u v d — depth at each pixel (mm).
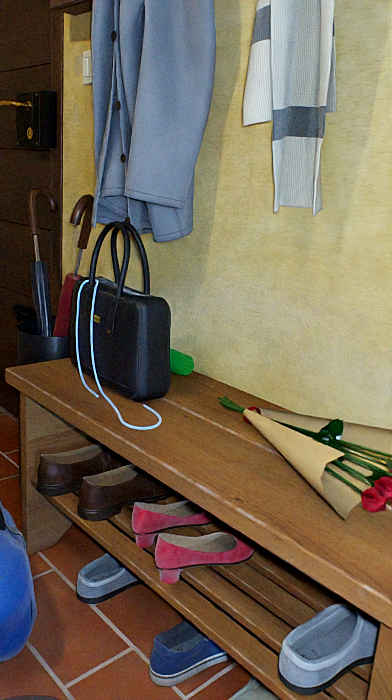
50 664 1121
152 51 1149
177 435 1043
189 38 1172
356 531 788
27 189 1894
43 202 1830
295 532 776
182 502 1273
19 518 1579
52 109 1691
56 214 1779
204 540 1147
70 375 1310
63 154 1705
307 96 1055
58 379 1280
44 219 1840
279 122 1013
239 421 1123
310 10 998
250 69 994
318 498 865
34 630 1201
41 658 1135
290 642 874
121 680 1097
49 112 1687
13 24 1818
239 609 1004
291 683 843
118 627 1225
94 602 1282
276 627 969
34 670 1105
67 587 1331
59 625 1218
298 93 1052
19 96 1779
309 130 1071
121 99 1208
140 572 1085
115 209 1341
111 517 1258
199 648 1102
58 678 1093
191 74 1188
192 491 892
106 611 1266
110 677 1102
